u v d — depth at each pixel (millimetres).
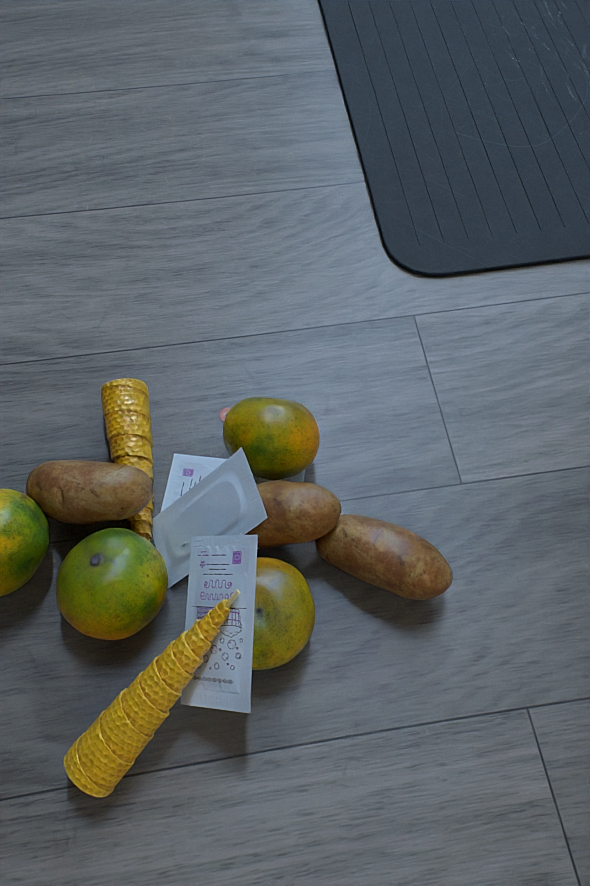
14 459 622
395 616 563
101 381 659
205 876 483
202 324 690
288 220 752
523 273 722
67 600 511
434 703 534
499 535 594
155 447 629
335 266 725
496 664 547
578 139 801
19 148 795
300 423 560
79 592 506
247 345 680
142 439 598
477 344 682
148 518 582
